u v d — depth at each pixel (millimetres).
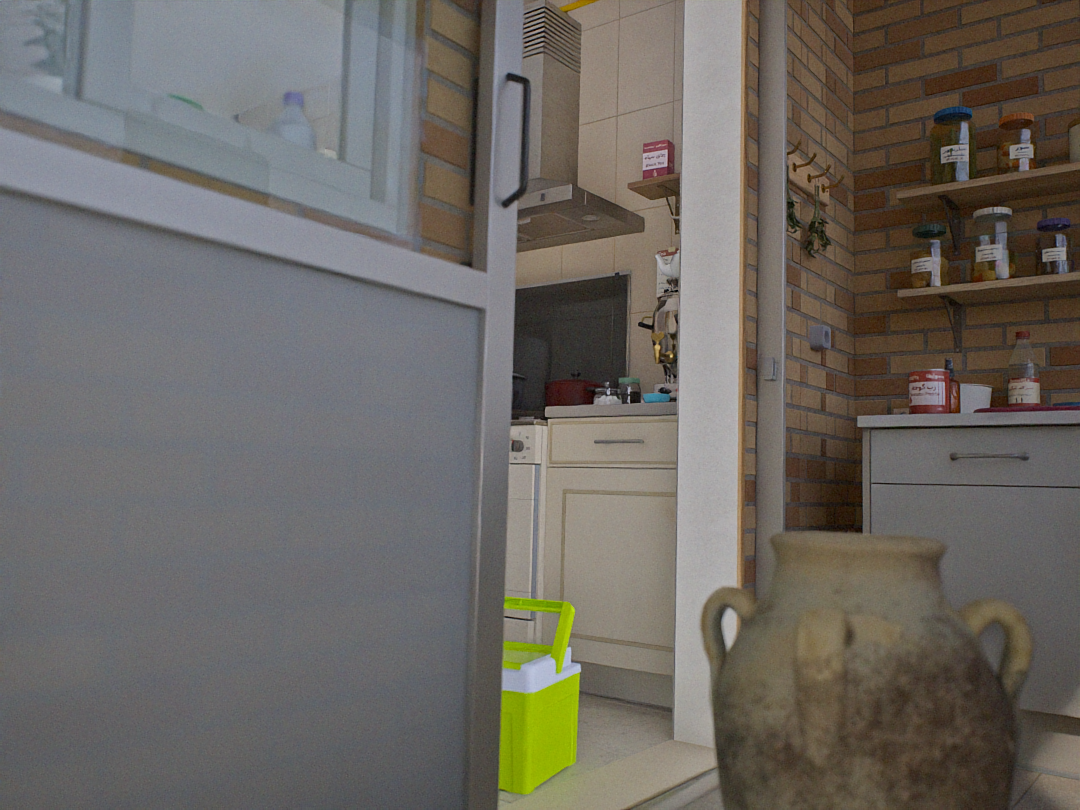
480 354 1486
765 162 2469
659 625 2712
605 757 2239
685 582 2431
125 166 1015
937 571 1075
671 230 3493
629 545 2797
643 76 3631
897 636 1004
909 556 1038
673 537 2710
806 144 2757
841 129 3007
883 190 3020
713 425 2424
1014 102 2802
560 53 3711
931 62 2962
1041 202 2732
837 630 961
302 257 1201
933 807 945
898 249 2974
